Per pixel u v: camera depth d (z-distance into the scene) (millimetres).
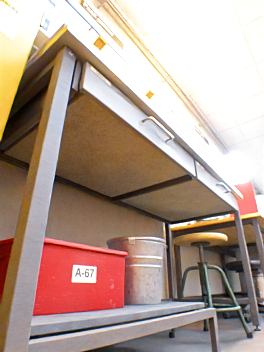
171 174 1113
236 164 4497
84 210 1373
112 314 570
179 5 2310
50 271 576
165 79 3183
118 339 492
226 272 2813
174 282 1810
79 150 917
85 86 619
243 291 2654
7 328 327
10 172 1073
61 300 578
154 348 1015
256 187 6682
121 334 502
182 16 2411
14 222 1024
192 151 1118
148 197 1396
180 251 2169
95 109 705
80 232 1304
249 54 2813
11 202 1038
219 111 3772
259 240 1627
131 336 524
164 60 2913
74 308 601
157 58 2745
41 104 709
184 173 1104
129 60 2443
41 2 746
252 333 1274
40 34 1140
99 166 1039
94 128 790
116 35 2367
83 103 681
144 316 639
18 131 775
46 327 419
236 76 3125
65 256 623
